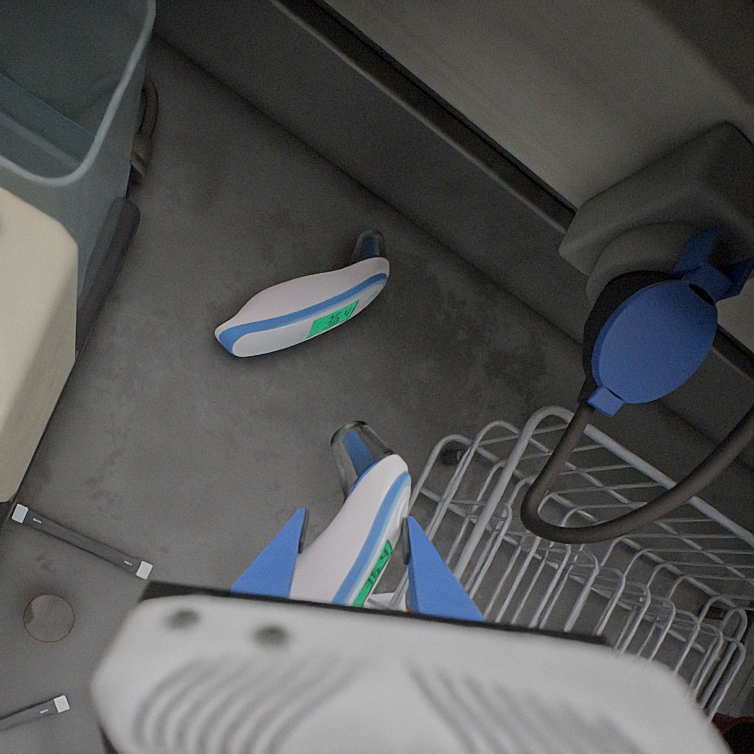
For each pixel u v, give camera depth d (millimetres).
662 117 268
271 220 424
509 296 477
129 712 87
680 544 561
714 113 257
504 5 253
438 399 478
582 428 307
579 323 473
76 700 453
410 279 456
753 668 612
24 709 445
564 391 504
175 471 440
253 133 412
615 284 299
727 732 520
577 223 323
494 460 473
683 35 238
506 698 77
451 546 505
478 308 473
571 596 543
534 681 77
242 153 412
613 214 298
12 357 209
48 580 433
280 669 82
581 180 316
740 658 472
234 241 421
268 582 216
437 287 462
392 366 464
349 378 458
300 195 426
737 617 594
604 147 293
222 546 458
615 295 297
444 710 77
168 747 90
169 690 84
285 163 420
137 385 423
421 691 78
